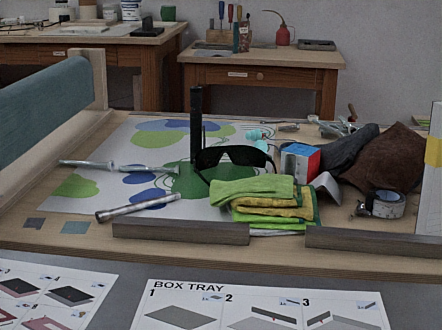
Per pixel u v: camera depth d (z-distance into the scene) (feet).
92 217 2.679
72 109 3.754
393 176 2.856
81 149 3.625
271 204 2.619
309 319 1.781
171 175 3.203
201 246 2.431
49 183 3.070
